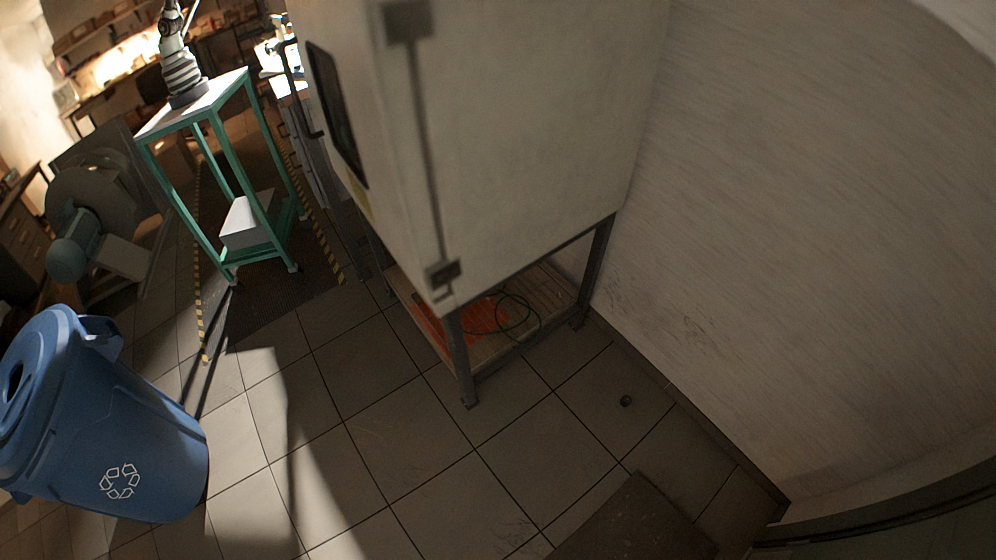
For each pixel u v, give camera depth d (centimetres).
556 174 64.2
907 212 35.4
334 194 118.0
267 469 97.7
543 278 131.9
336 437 108.0
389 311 142.3
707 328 90.2
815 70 39.9
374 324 138.2
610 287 120.0
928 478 32.6
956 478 24.1
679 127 70.1
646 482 97.9
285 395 116.5
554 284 130.1
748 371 82.6
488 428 112.3
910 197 34.0
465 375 97.6
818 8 33.5
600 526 90.0
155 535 71.6
